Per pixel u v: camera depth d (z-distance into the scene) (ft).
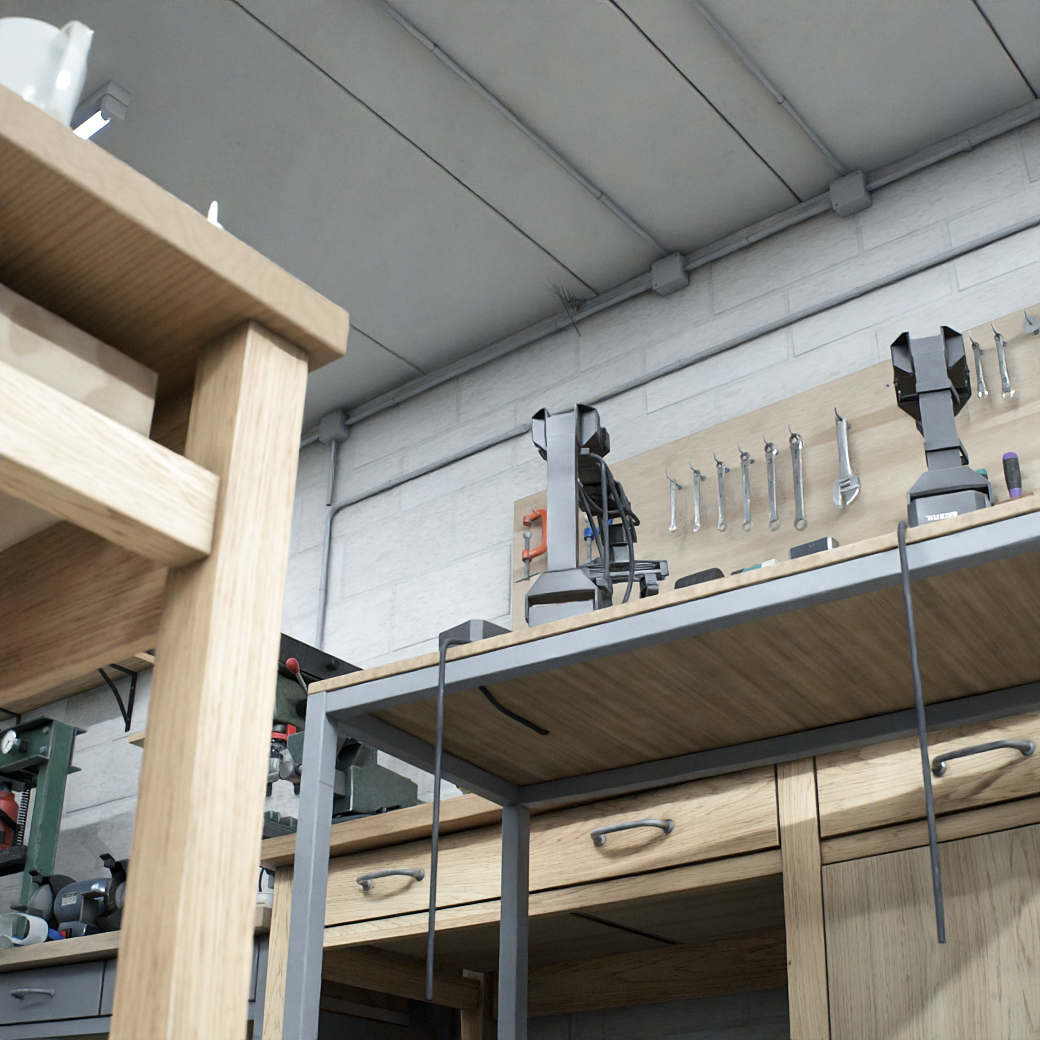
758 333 10.620
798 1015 6.191
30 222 3.087
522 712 6.026
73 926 10.960
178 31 9.436
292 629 12.966
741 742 6.322
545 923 8.209
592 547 10.775
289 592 13.200
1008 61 9.498
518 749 6.444
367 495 12.918
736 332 10.836
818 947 6.260
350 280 11.887
